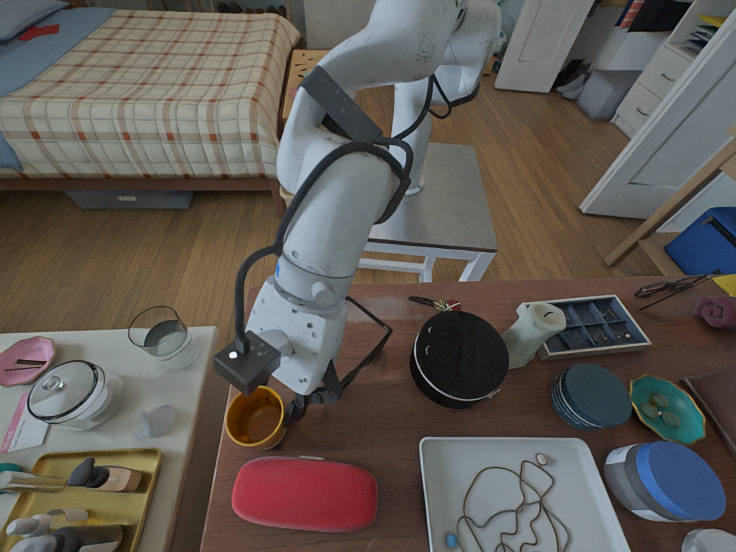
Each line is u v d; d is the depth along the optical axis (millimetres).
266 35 1968
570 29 2606
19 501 427
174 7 3291
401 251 802
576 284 572
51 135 1412
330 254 266
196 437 546
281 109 1923
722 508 319
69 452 458
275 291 299
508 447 406
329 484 344
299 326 304
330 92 306
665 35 2621
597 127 2659
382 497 373
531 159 2344
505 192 2102
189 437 494
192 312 1482
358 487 343
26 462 467
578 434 423
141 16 2101
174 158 1510
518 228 1903
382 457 398
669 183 1775
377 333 499
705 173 1285
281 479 345
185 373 551
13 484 380
